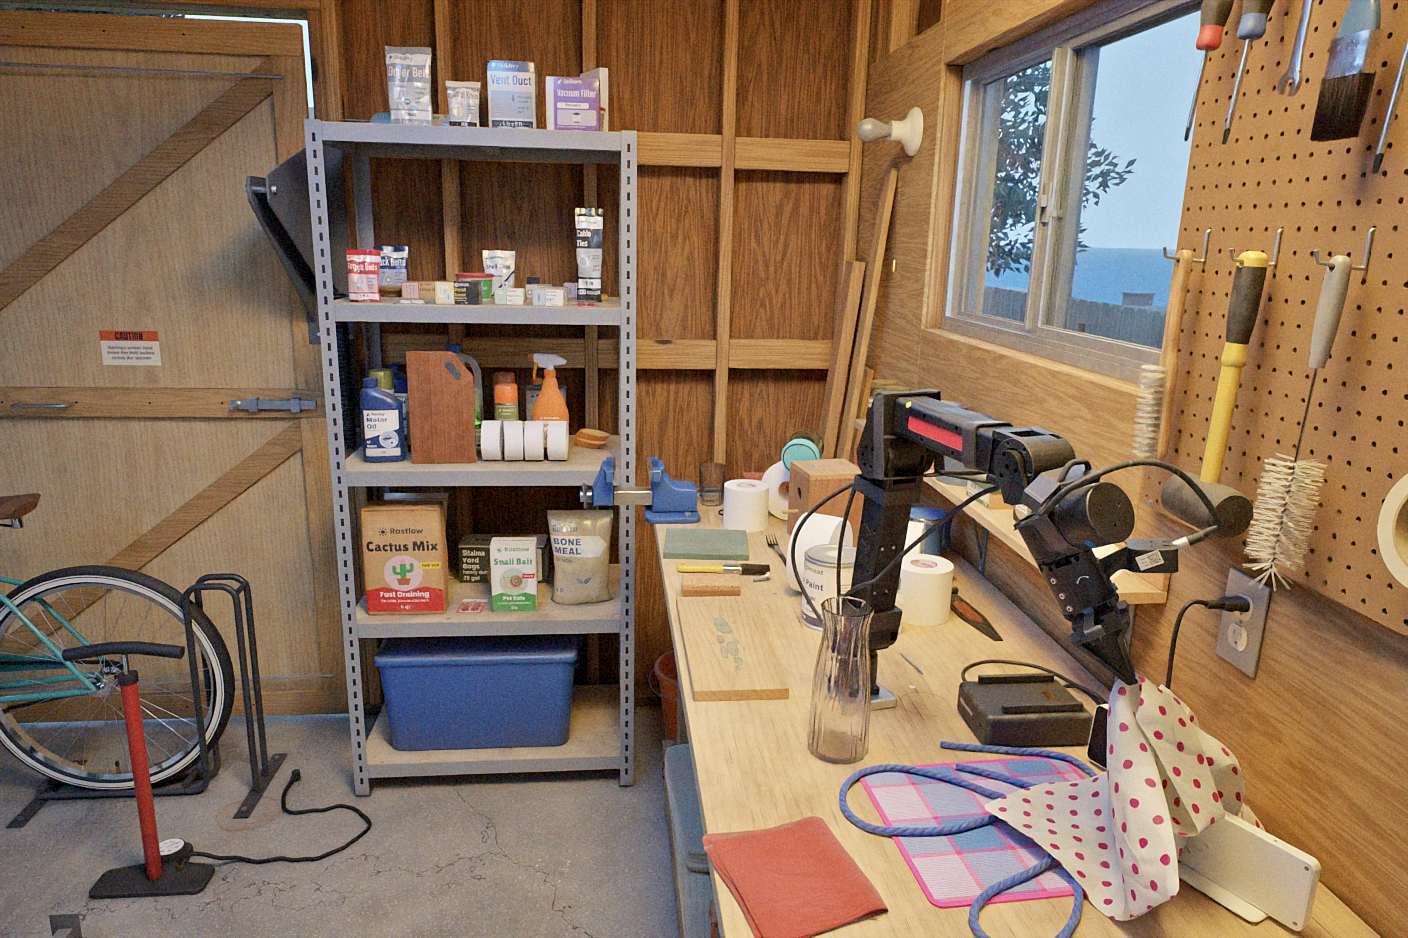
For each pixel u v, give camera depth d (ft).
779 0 8.990
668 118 9.149
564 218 9.277
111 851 7.758
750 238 9.515
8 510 7.741
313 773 8.936
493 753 8.753
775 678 4.548
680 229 9.420
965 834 3.467
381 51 8.738
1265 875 3.062
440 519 8.234
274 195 7.364
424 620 8.285
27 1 8.287
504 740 8.814
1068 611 3.201
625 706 8.639
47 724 9.686
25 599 8.031
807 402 10.001
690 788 7.359
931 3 8.045
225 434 9.154
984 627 5.343
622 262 7.653
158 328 8.849
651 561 10.259
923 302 7.403
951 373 6.796
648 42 8.960
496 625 8.321
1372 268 2.962
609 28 8.894
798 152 9.074
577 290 8.298
